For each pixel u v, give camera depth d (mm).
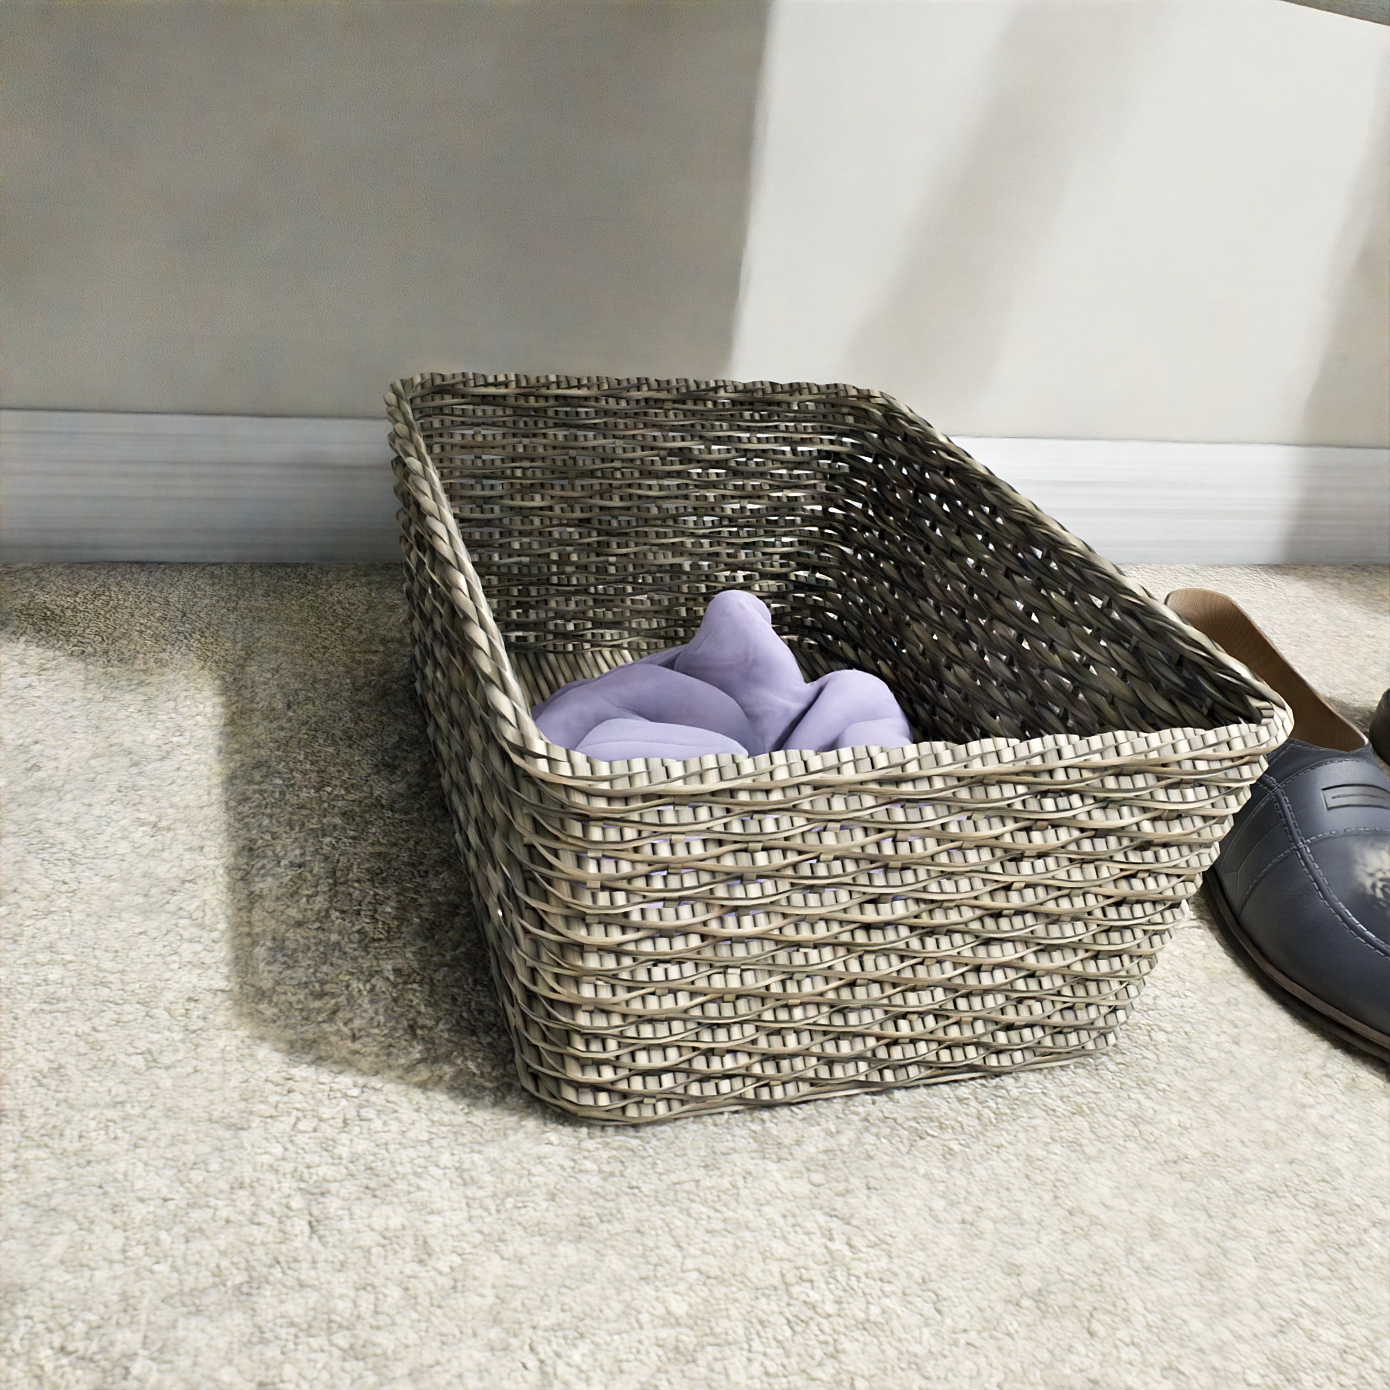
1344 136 875
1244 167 868
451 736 556
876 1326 411
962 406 896
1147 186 857
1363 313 939
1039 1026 499
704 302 822
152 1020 485
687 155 780
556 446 701
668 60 754
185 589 775
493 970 512
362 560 831
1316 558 1013
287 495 801
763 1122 476
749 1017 452
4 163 699
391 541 830
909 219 829
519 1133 460
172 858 565
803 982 448
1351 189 893
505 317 797
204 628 738
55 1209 414
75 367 752
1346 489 990
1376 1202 476
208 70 702
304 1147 445
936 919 446
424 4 712
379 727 671
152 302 746
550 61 740
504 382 679
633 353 826
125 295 741
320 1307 395
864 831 418
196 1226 414
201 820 590
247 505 798
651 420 707
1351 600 960
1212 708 493
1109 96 825
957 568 654
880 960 452
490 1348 390
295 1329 389
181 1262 403
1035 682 587
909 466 700
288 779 624
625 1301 409
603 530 722
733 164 789
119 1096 454
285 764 634
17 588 753
